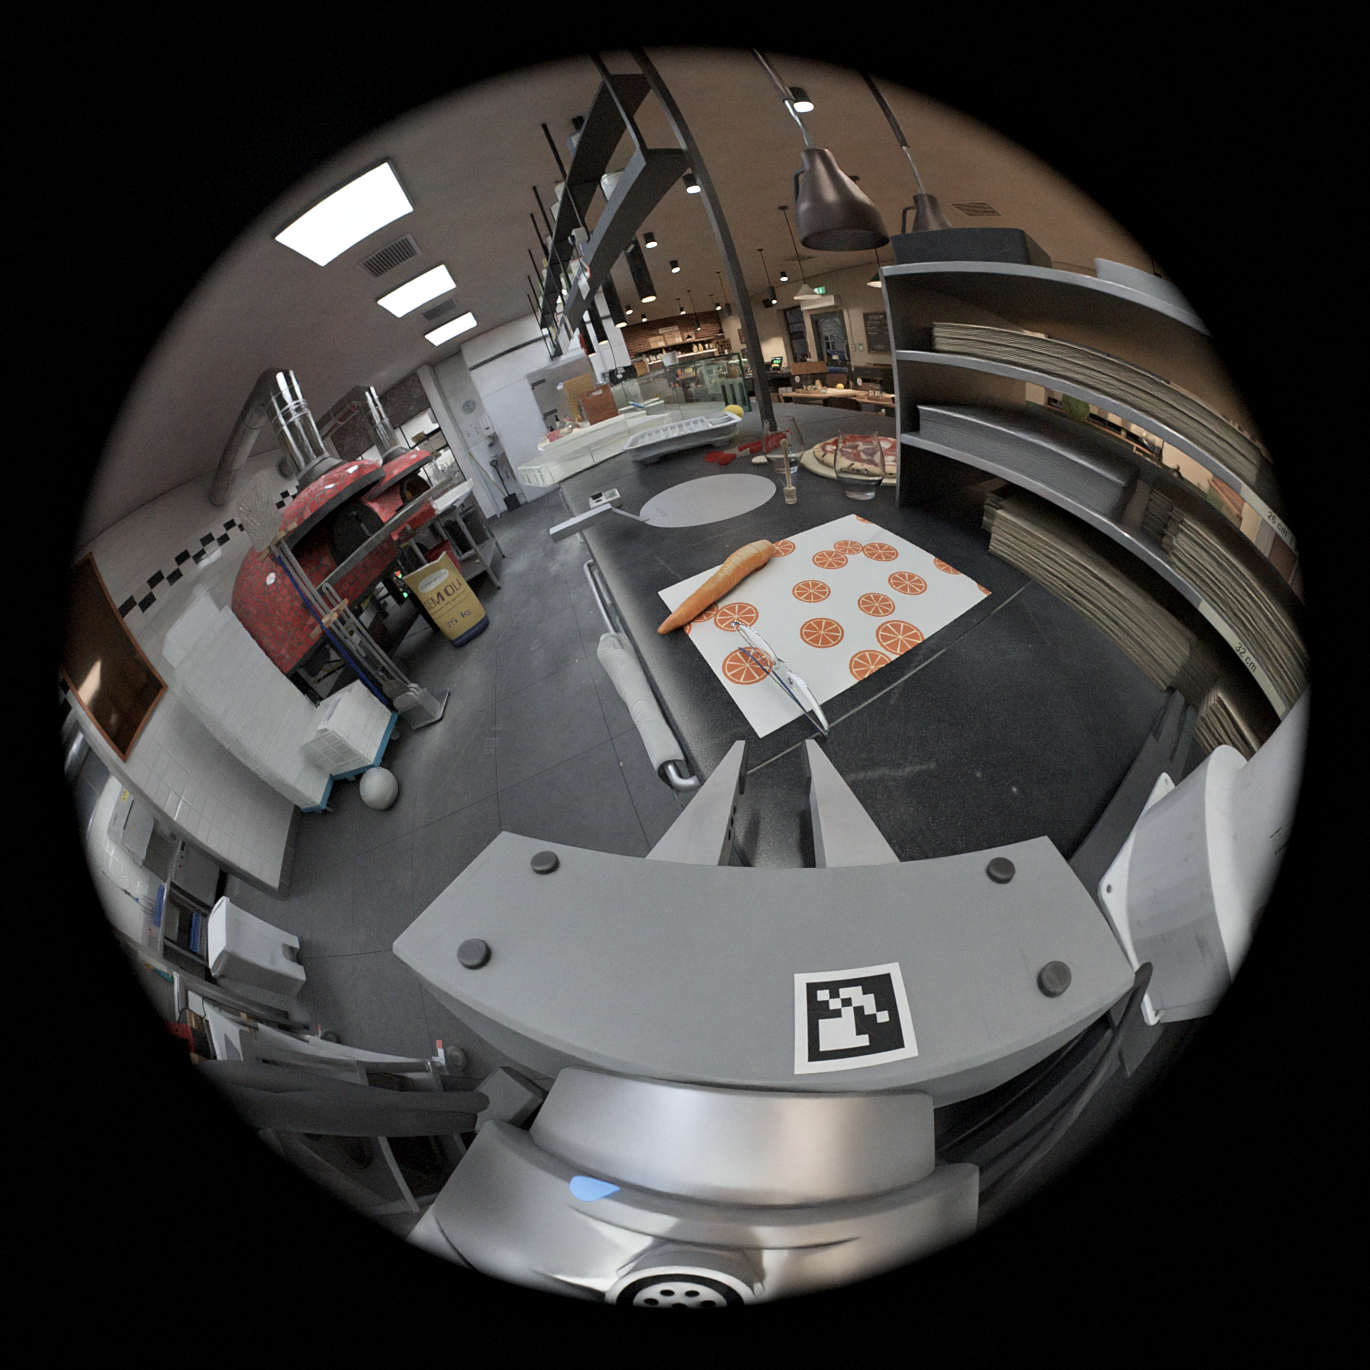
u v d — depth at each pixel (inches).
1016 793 6.91
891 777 8.66
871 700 10.50
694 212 54.65
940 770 8.28
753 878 2.28
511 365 142.58
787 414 46.25
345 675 88.55
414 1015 28.44
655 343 263.56
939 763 8.42
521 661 80.77
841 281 130.95
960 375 12.78
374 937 38.36
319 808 56.92
